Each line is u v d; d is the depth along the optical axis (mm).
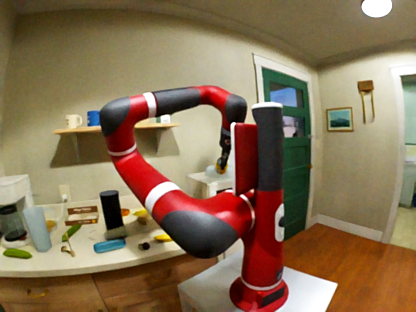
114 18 987
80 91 957
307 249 1821
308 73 2104
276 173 433
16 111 739
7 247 451
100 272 564
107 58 1016
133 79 1122
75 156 978
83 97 972
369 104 1640
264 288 440
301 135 2293
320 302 402
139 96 548
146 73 1160
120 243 701
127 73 1097
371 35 1176
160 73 1208
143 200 443
